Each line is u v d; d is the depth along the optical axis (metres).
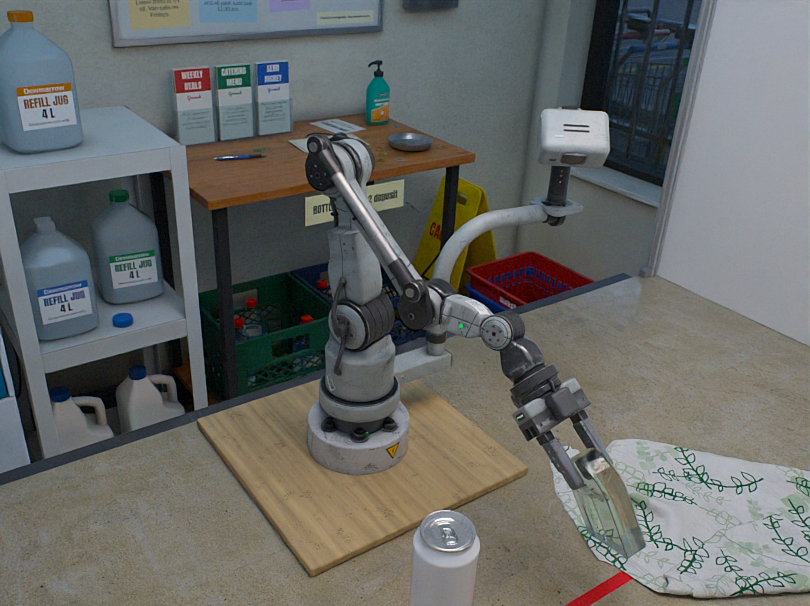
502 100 2.865
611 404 1.250
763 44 1.385
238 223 2.425
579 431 0.870
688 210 1.594
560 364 1.351
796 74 1.350
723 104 1.475
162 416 2.041
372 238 0.881
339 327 0.977
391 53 2.500
